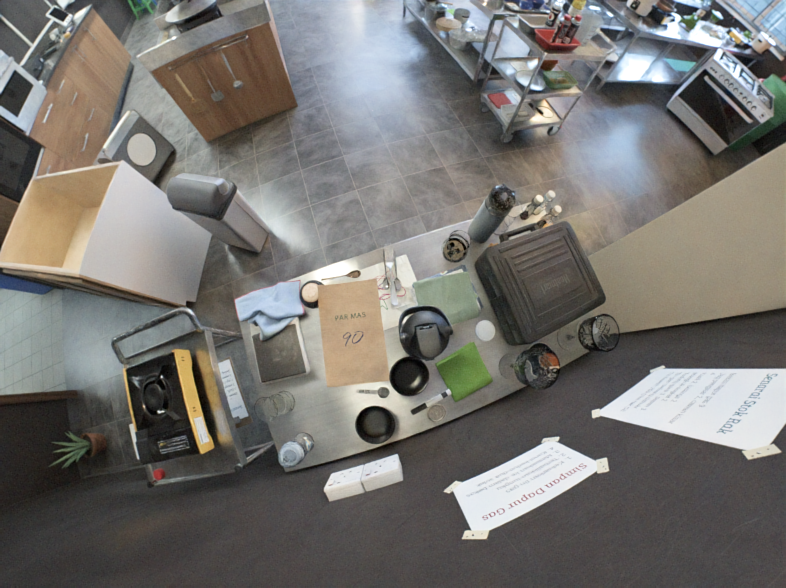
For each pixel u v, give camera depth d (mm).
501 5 1321
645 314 716
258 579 268
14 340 1536
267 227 1718
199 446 651
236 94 1713
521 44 2402
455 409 789
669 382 380
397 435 770
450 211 1826
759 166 300
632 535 167
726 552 102
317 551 322
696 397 294
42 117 1136
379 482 508
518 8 1360
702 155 2127
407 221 1804
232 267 1723
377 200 1840
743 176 336
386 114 2041
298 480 665
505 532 257
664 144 2115
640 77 2122
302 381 804
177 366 705
